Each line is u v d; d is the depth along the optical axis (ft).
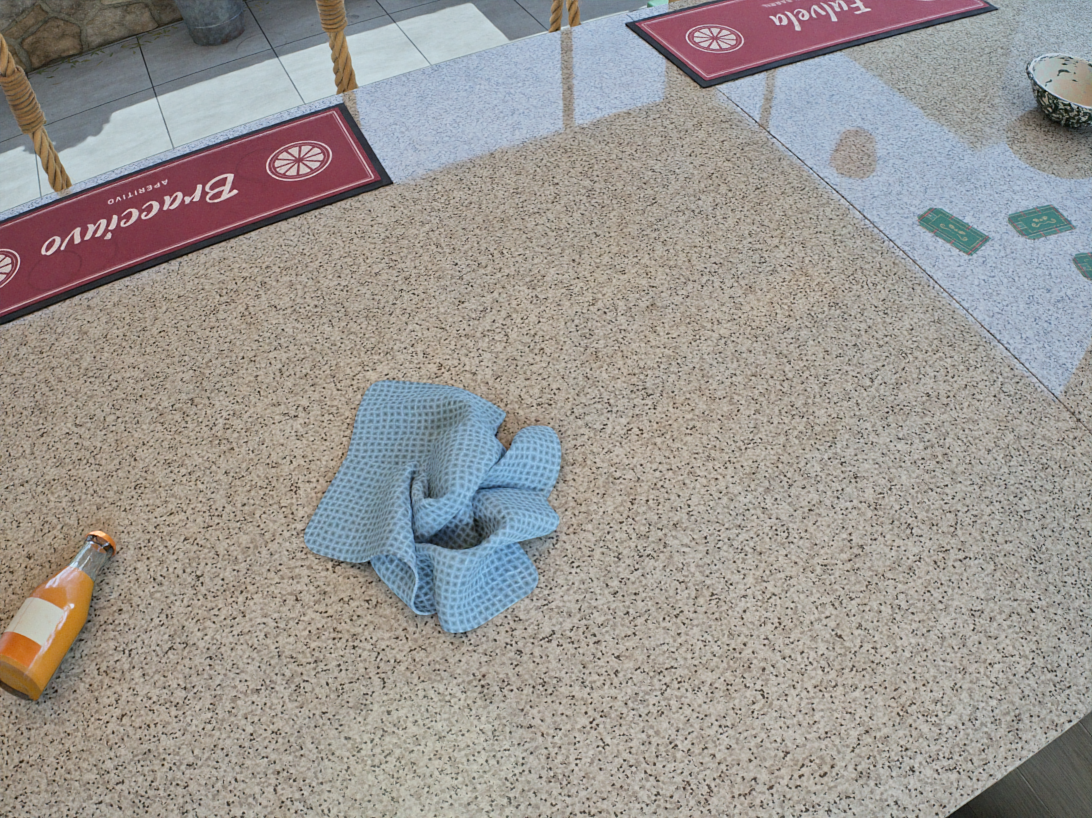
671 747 2.335
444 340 3.251
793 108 4.132
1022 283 3.392
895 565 2.652
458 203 3.728
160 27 11.085
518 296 3.381
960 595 2.581
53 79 10.429
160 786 2.269
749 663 2.477
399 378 3.146
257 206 3.740
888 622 2.538
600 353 3.198
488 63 4.419
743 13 4.688
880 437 2.947
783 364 3.151
